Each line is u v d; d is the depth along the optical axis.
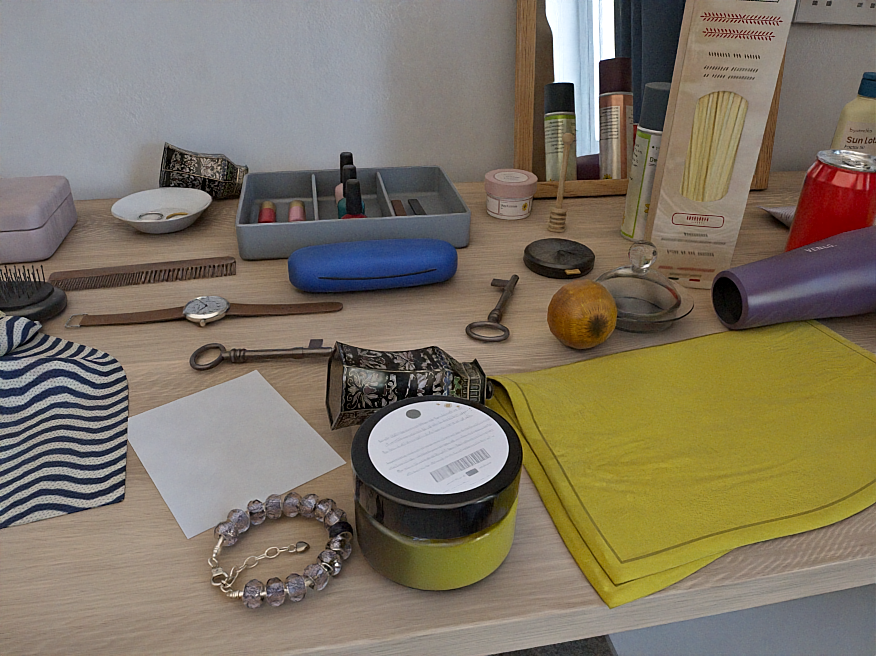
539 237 0.745
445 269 0.618
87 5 0.732
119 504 0.387
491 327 0.568
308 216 0.776
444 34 0.822
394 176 0.829
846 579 0.371
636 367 0.520
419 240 0.636
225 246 0.706
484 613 0.331
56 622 0.318
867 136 0.818
